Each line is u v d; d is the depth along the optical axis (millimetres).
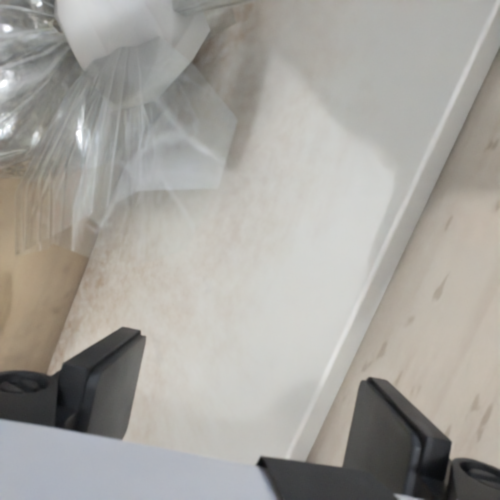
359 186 155
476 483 68
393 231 144
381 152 152
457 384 139
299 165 176
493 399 132
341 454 161
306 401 153
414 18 153
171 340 210
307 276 163
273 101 194
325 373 150
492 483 70
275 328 168
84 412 77
